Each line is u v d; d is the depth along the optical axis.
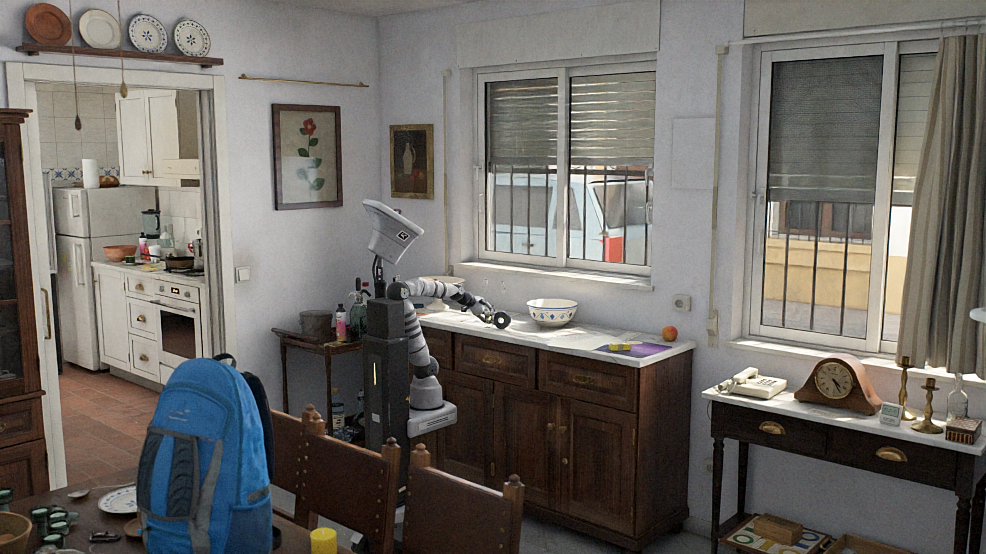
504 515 1.983
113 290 6.310
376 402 3.528
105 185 6.639
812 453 3.143
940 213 2.940
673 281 3.808
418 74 4.735
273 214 4.502
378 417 3.530
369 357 3.527
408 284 3.608
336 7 4.559
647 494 3.582
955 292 2.947
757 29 3.424
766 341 3.637
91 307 6.515
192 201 6.504
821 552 3.295
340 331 4.546
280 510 2.637
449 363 4.149
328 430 4.379
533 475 3.866
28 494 3.335
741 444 3.601
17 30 3.483
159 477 1.913
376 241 3.599
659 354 3.506
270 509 2.034
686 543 3.767
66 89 6.785
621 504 3.554
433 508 2.138
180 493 1.893
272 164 4.468
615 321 4.040
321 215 4.739
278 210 4.495
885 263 3.321
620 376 3.496
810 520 3.502
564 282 4.217
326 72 4.671
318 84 4.638
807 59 3.408
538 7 4.135
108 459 4.803
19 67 3.491
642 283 3.943
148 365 6.065
